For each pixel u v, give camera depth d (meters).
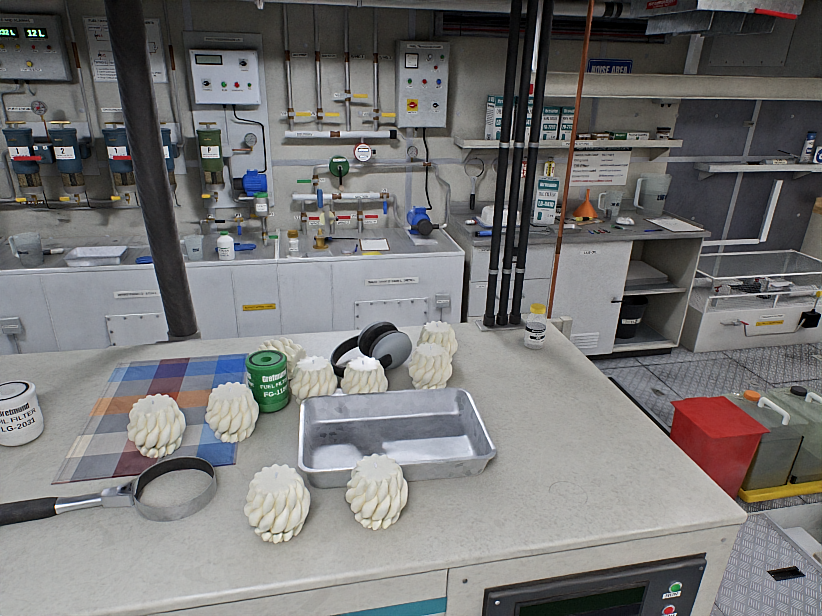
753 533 2.348
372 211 3.550
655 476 0.920
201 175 3.249
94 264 2.814
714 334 3.817
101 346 2.915
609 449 0.983
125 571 0.726
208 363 1.228
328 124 3.289
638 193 3.638
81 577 0.716
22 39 2.766
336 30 3.101
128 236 3.308
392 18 3.133
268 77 3.126
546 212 3.444
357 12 3.086
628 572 0.834
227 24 2.986
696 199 3.987
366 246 3.215
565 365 1.259
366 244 3.251
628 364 3.678
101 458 0.928
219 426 0.942
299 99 3.203
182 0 2.900
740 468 2.401
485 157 3.552
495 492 0.877
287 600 0.731
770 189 4.077
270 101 3.177
